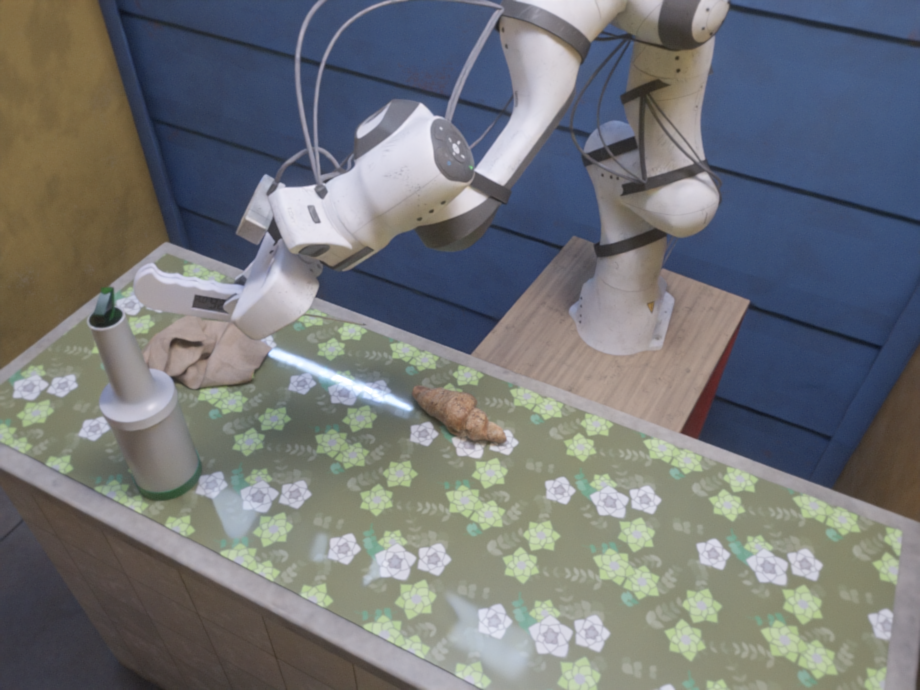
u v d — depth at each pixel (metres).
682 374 1.410
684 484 1.126
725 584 1.017
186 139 2.291
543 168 1.780
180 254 1.477
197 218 2.524
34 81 1.933
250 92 2.044
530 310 1.522
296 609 0.983
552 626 0.971
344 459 1.144
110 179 2.252
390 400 1.227
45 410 1.197
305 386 1.244
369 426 1.189
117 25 2.043
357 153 0.821
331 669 1.118
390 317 2.396
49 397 1.215
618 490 1.117
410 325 2.376
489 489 1.113
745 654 0.951
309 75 1.919
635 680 0.926
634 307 1.379
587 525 1.075
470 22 1.624
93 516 1.075
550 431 1.190
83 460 1.133
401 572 1.018
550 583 1.012
